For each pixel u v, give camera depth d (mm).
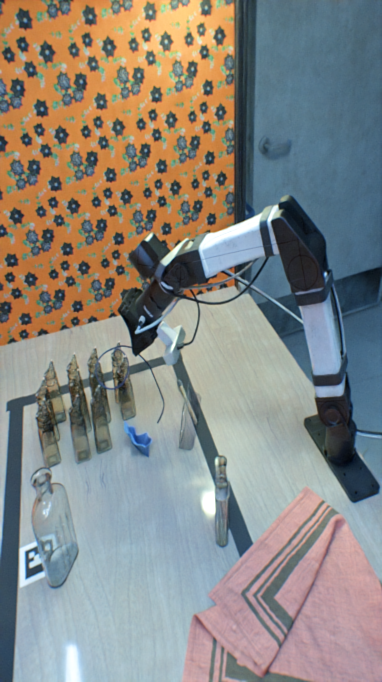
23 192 1210
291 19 2169
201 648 739
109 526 904
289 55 2231
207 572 828
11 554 874
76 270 1341
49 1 1071
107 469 1005
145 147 1269
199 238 910
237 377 1206
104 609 791
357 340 2891
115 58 1160
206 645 742
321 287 821
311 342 886
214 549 859
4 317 1325
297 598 777
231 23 1221
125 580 825
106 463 1017
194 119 1285
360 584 798
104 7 1110
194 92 1257
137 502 940
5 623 786
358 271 2966
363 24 2318
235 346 1304
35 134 1166
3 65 1088
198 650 738
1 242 1241
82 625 775
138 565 844
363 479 946
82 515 925
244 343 1313
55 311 1369
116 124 1220
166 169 1313
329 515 881
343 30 2289
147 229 1365
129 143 1250
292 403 1128
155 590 810
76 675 724
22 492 974
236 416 1102
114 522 910
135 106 1219
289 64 2249
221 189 1396
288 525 885
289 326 2924
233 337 1337
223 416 1104
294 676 708
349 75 2396
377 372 2664
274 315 2840
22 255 1272
